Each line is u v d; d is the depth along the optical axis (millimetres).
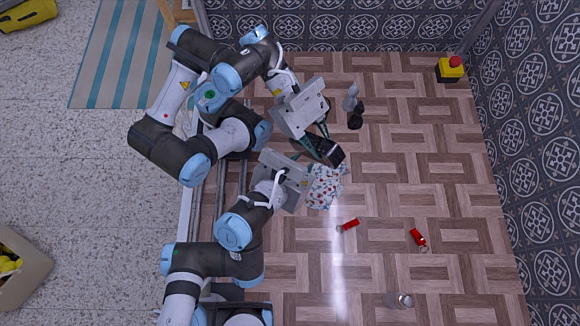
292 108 614
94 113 1926
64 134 1872
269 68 636
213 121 830
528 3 832
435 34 1078
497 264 871
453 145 1009
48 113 1928
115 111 1930
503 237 899
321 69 1126
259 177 616
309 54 1152
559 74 736
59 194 1732
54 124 1899
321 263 876
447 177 969
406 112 1057
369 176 972
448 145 1009
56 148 1838
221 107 811
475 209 930
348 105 1031
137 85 1996
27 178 1769
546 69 773
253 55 599
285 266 874
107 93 1975
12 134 1875
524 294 841
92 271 1578
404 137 1021
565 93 720
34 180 1764
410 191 953
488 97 995
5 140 1861
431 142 1014
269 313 632
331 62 1138
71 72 2043
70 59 2084
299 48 1144
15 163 1804
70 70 2050
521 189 854
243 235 481
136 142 632
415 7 978
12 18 2078
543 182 781
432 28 1054
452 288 849
